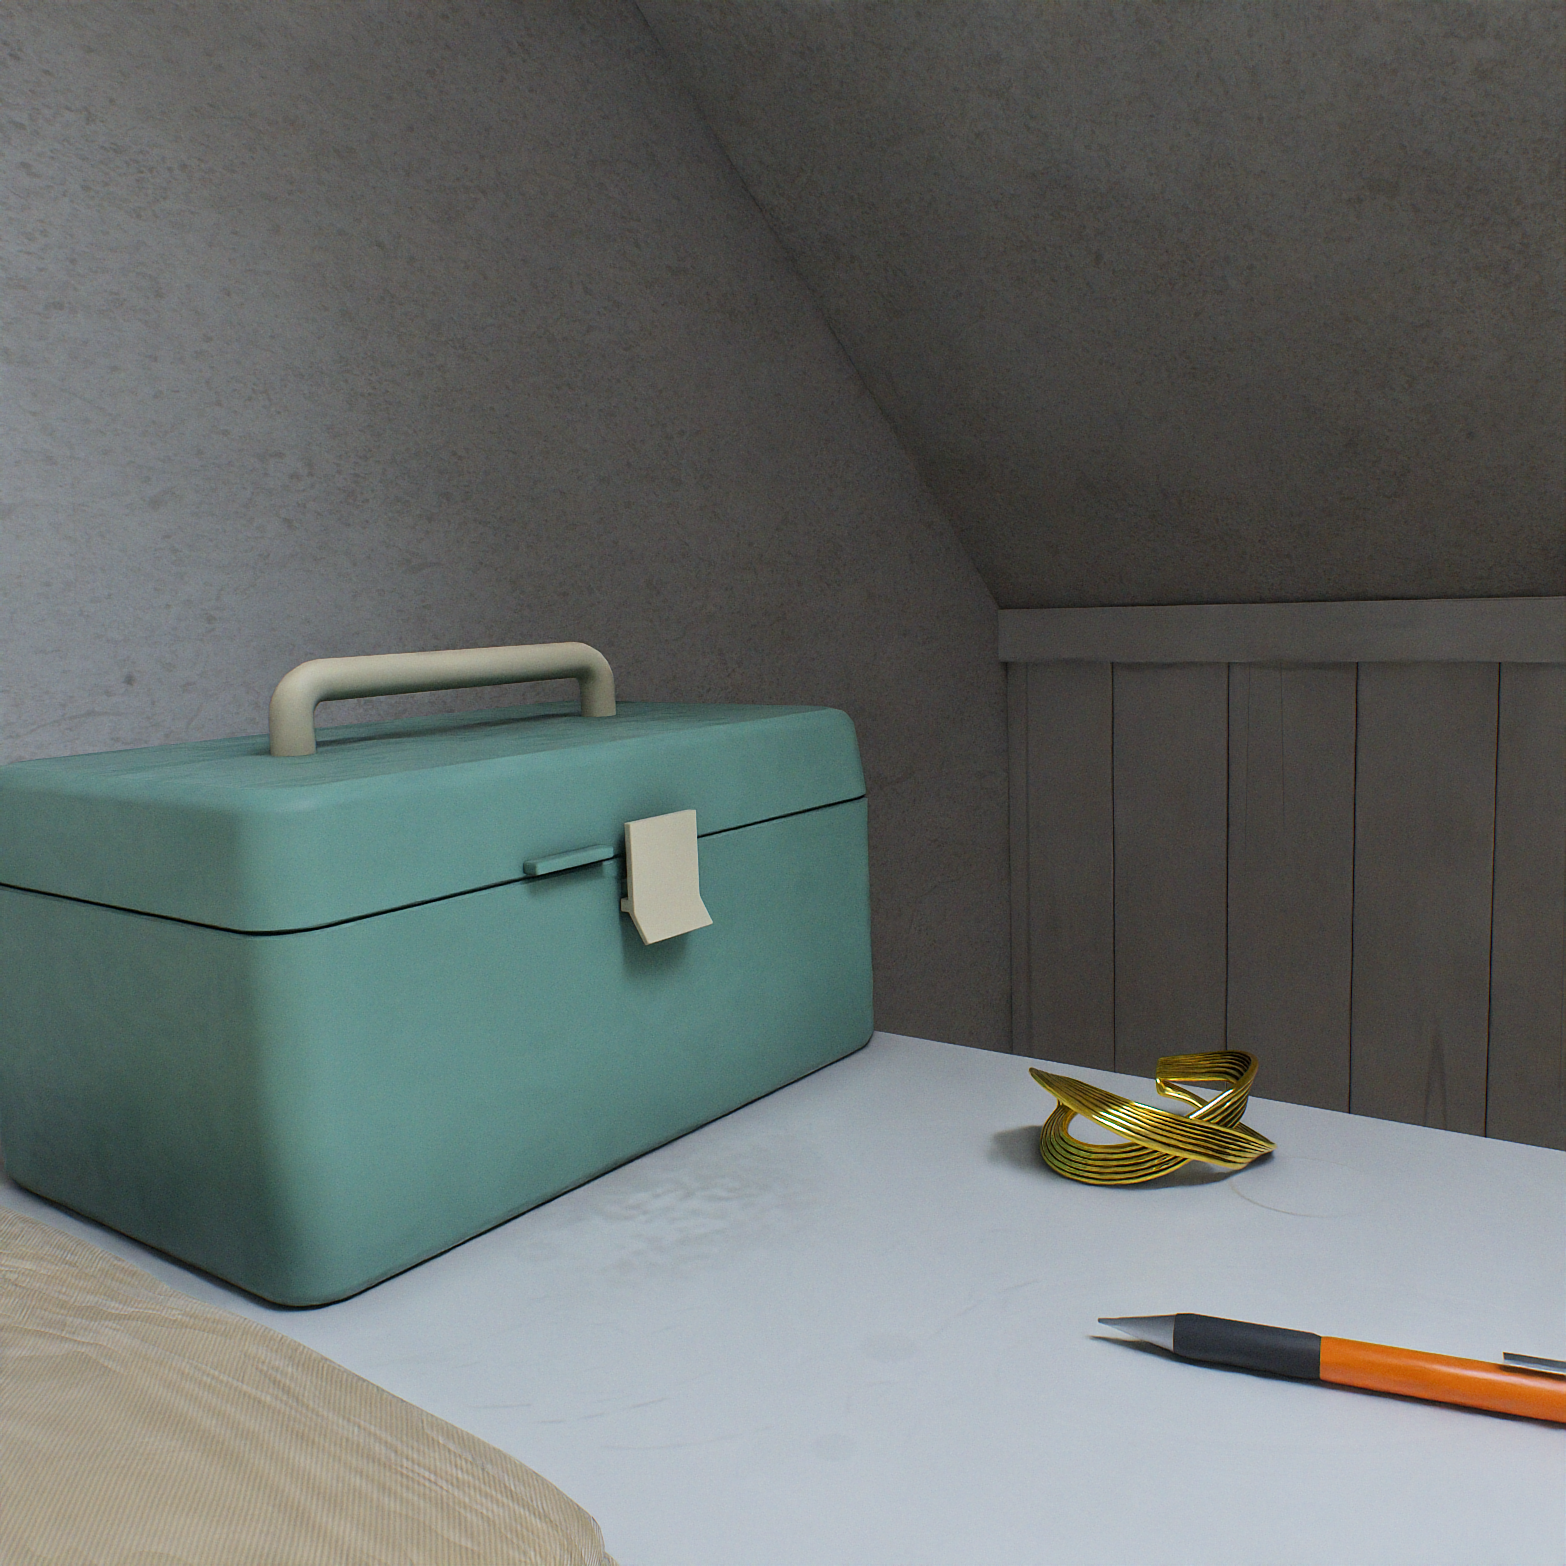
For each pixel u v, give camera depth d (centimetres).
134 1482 26.2
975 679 117.2
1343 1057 109.2
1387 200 75.1
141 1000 40.4
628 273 81.2
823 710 56.2
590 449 79.4
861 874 57.2
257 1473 26.7
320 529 65.4
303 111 63.6
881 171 84.8
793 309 94.2
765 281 91.6
